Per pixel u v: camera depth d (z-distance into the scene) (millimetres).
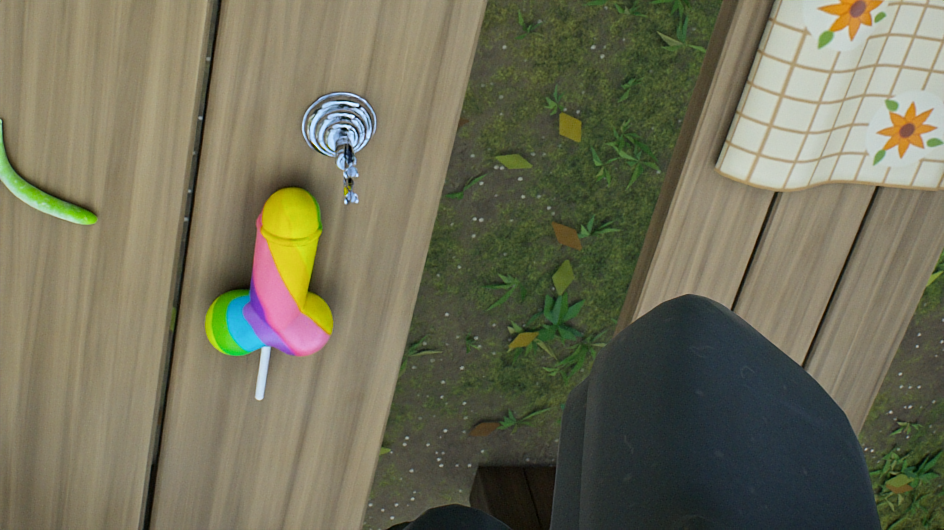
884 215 1128
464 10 603
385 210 648
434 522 83
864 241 1138
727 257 1113
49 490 691
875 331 1196
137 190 613
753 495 61
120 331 650
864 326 1190
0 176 587
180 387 676
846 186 1102
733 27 1000
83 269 628
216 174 618
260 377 659
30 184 597
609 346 74
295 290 623
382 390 706
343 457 724
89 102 585
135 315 648
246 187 625
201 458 703
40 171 597
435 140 634
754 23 1001
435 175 645
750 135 1027
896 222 1135
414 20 600
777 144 1026
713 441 63
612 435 66
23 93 576
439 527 83
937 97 1070
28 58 569
